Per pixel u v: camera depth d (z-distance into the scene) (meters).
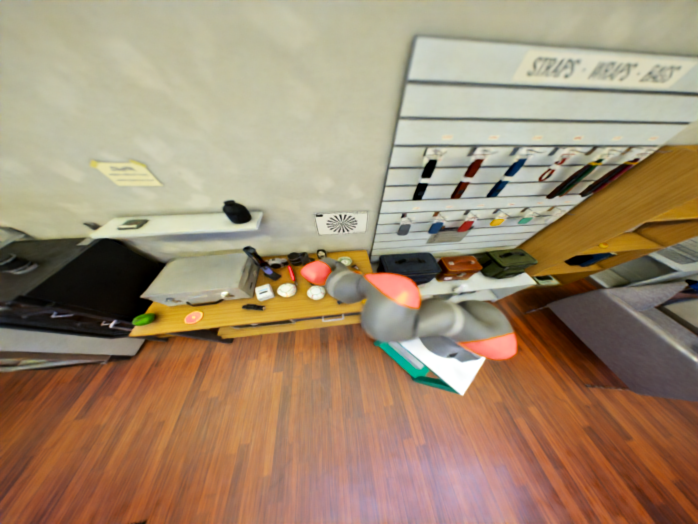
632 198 0.950
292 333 1.542
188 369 1.330
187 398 1.210
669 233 1.274
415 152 0.707
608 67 0.549
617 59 0.535
